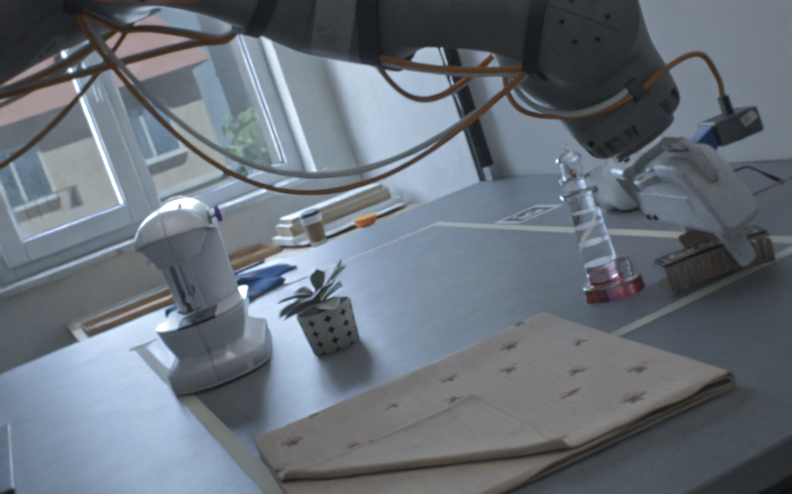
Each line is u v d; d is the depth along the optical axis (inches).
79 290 131.67
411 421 32.88
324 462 31.25
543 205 63.67
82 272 131.72
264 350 48.36
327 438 34.08
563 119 35.63
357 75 132.92
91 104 135.09
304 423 36.04
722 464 23.85
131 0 33.85
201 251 48.21
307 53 36.29
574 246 50.19
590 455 26.72
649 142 36.17
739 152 55.88
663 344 32.83
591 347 33.46
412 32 34.18
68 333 131.36
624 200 53.00
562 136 71.86
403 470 29.41
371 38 34.35
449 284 51.42
